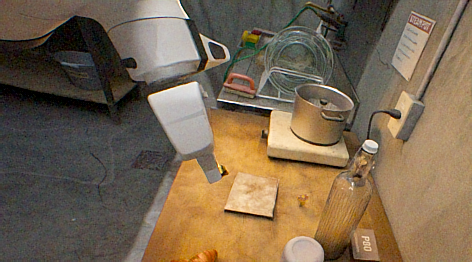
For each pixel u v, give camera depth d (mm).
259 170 786
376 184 921
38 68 1889
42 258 1140
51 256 1156
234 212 643
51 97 1937
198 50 288
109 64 2083
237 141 855
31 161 1481
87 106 1994
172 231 547
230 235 592
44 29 230
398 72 841
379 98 966
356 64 1264
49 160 1523
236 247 575
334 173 895
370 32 1124
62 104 1919
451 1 602
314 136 842
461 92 554
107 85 1783
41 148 1569
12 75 1742
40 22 216
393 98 860
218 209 633
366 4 1217
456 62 574
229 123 916
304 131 838
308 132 835
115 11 233
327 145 883
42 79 1811
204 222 593
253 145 866
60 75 1913
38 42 254
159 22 249
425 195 650
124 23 239
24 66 1854
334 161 883
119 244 1301
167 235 536
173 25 259
